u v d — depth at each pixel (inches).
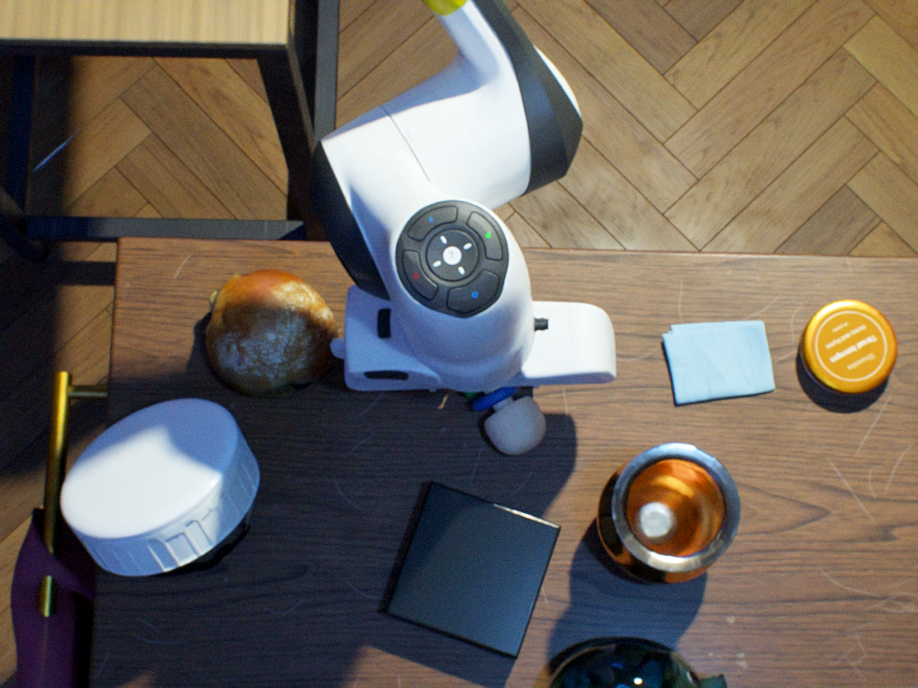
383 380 49.31
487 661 51.09
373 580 51.55
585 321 47.76
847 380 52.07
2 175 90.91
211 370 52.82
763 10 93.10
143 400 52.62
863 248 90.42
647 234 90.50
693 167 91.26
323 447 52.36
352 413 52.58
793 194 91.00
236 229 84.94
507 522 50.77
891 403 52.76
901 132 91.74
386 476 52.19
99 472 49.18
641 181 91.09
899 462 52.39
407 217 40.45
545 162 43.04
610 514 49.09
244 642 51.16
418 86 43.47
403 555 51.71
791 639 51.28
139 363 52.85
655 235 90.49
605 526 49.36
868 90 92.23
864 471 52.32
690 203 90.86
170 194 90.76
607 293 53.40
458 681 50.97
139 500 47.56
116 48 59.85
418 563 50.51
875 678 51.07
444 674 51.01
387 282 41.77
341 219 42.35
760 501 52.12
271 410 52.58
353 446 52.37
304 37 92.60
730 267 53.60
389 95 91.97
